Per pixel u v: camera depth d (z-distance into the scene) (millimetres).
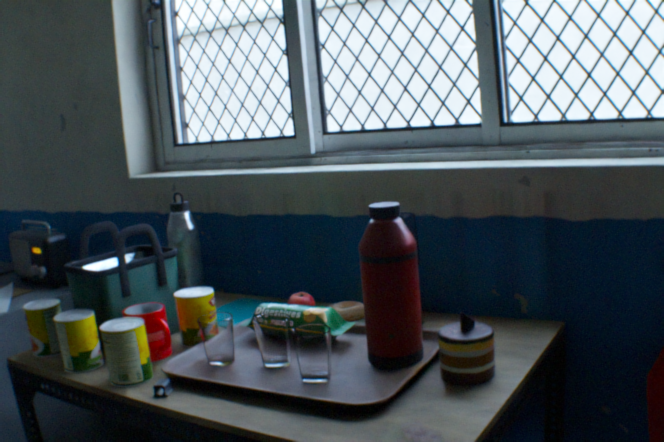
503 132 1394
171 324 1336
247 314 1440
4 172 2167
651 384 1040
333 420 914
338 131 1638
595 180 1178
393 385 1007
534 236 1259
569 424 1285
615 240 1178
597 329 1224
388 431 867
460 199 1325
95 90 1829
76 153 1924
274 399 999
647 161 1158
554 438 1263
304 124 1615
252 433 901
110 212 1886
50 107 1958
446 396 957
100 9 1765
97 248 1950
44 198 2056
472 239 1327
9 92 2072
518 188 1258
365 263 1059
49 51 1918
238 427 913
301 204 1526
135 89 1825
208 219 1685
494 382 986
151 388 1068
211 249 1699
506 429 928
